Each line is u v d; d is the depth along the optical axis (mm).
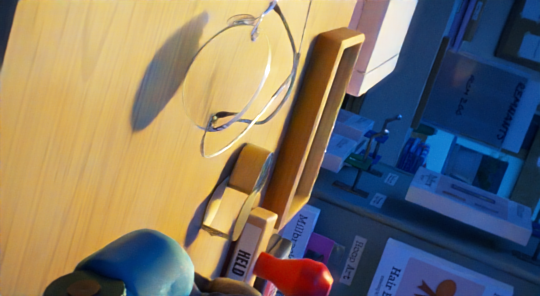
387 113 1863
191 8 323
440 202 1160
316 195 1185
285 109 561
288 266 549
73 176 276
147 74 305
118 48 273
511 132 1834
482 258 1144
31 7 213
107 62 269
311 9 525
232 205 515
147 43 294
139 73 297
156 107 326
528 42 4124
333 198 1180
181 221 419
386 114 1864
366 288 1194
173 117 350
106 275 189
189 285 203
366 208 1175
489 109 1837
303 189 678
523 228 1139
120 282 187
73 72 249
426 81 1833
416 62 1829
